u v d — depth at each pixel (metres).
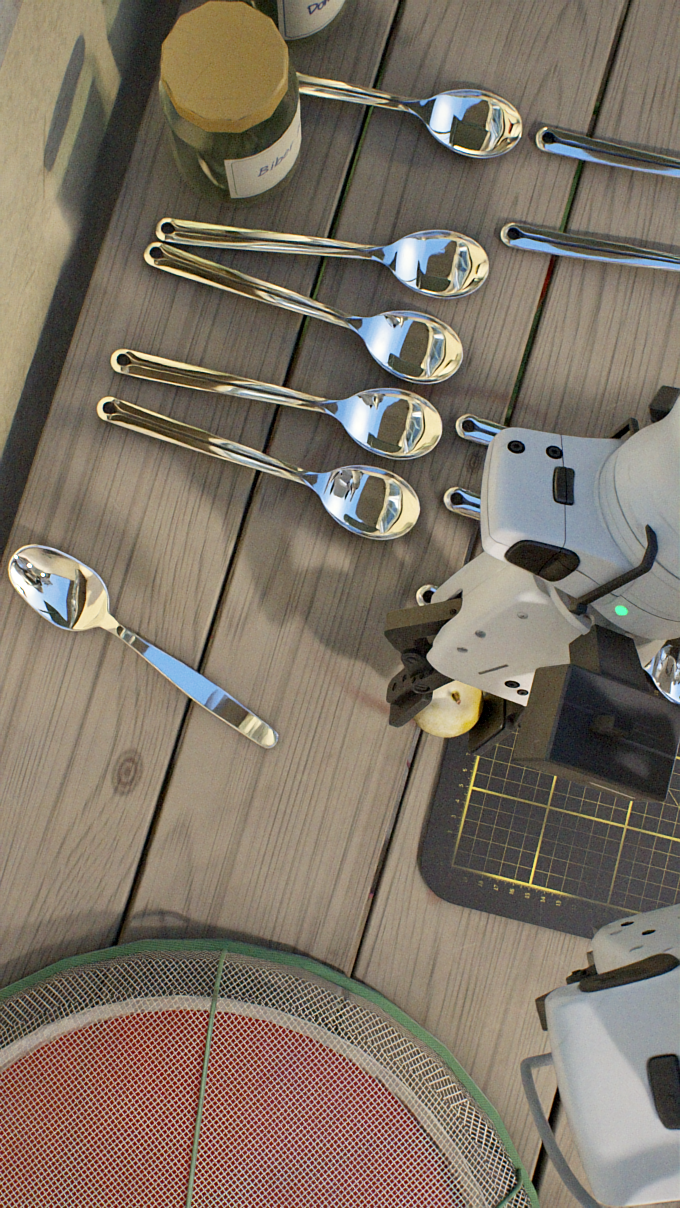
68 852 0.877
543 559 0.627
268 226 0.916
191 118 0.806
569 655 0.671
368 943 0.872
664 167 0.908
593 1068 0.416
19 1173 0.782
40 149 0.810
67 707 0.886
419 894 0.875
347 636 0.890
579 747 0.622
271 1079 0.791
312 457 0.901
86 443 0.902
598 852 0.874
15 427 0.921
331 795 0.880
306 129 0.922
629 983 0.418
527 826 0.876
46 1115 0.849
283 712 0.885
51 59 0.784
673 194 0.918
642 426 0.904
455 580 0.730
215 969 0.870
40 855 0.877
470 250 0.909
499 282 0.912
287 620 0.891
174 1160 0.847
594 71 0.926
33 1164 0.847
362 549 0.895
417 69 0.926
